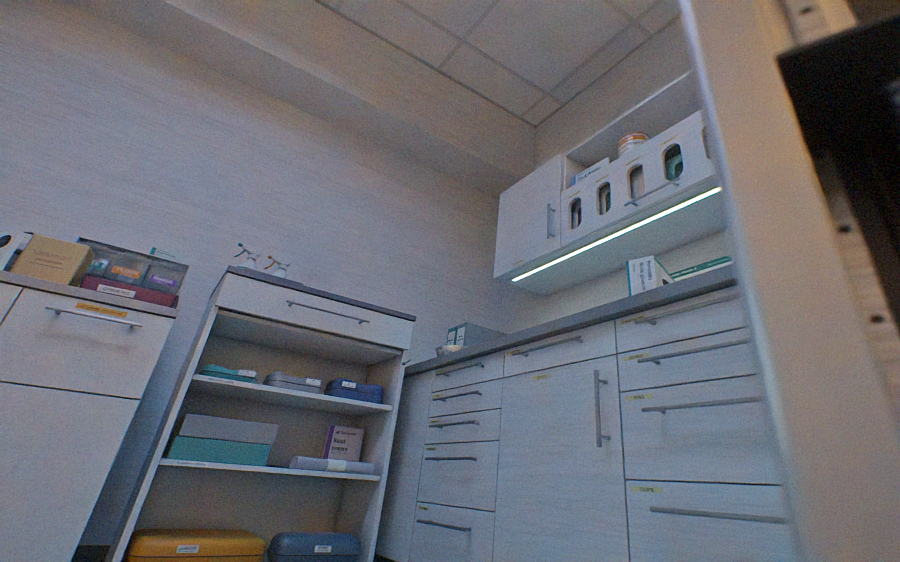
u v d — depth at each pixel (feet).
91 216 5.537
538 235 6.573
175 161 6.317
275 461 5.689
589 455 3.565
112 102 6.130
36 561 3.359
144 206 5.902
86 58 6.142
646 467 3.155
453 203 9.006
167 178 6.180
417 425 5.815
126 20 6.431
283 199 7.017
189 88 6.802
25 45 5.789
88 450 3.727
